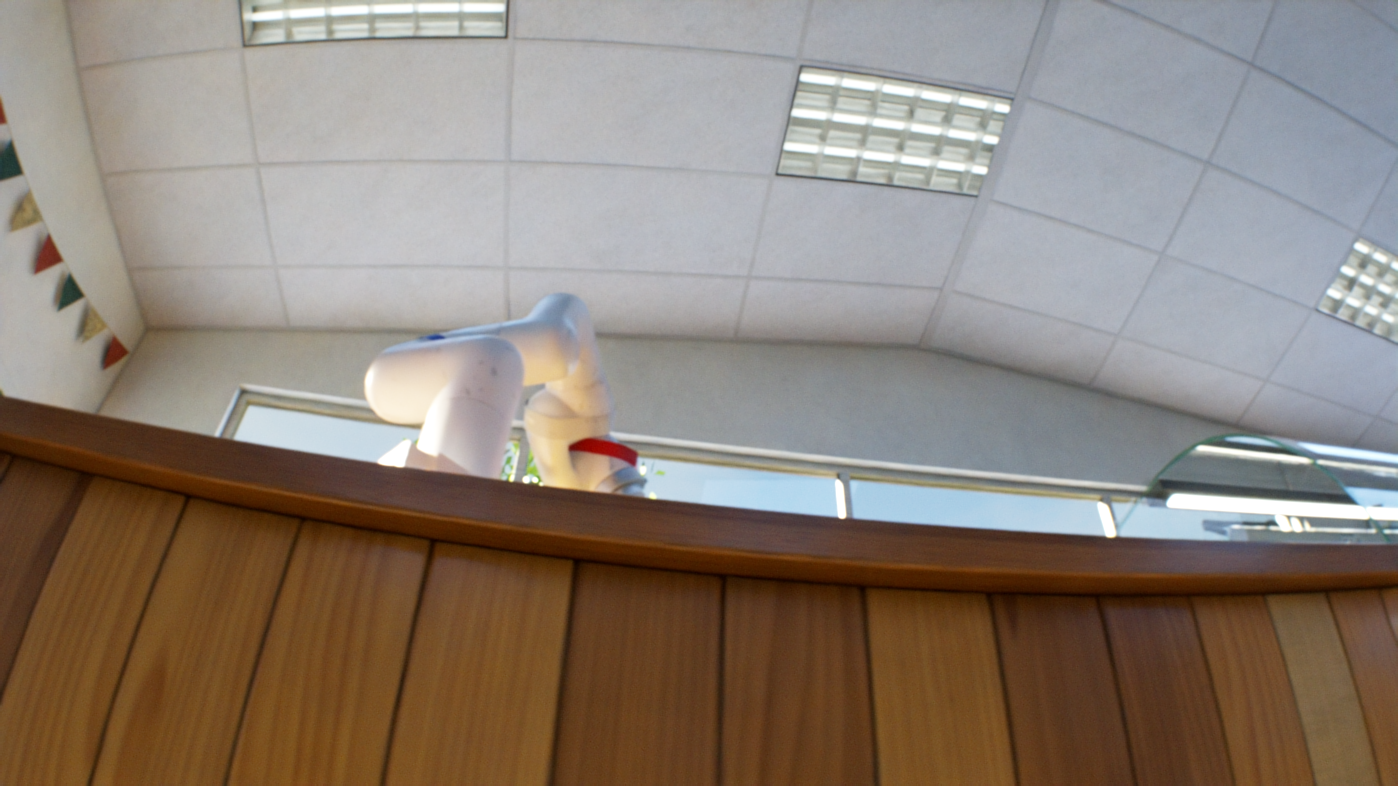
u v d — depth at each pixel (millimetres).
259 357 4054
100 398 3623
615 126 3623
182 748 388
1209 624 548
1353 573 568
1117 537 569
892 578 541
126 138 3228
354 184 3656
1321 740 474
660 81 3484
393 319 4272
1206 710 494
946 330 4706
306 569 490
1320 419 4589
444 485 525
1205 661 527
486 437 741
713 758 449
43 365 3062
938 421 4418
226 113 3264
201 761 386
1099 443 4479
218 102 3215
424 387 804
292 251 3871
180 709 405
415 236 3916
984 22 3363
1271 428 4733
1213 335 4345
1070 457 4368
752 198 3977
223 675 428
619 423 4107
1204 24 3141
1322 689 508
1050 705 493
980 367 4778
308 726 419
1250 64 3197
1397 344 4028
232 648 441
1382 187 3376
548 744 441
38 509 470
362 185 3666
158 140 3279
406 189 3719
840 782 446
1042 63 3509
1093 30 3329
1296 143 3398
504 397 785
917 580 543
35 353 2985
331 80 3256
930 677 501
